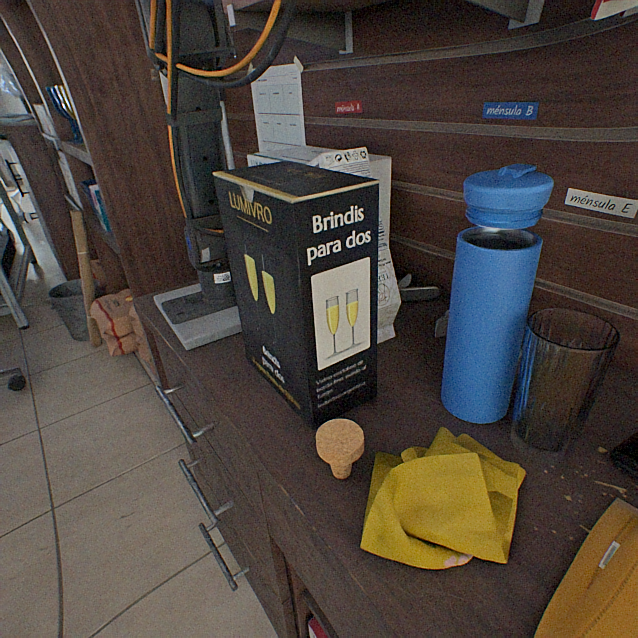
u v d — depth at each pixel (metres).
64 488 1.250
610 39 0.437
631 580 0.309
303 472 0.413
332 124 0.814
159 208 1.343
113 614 0.949
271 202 0.368
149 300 0.775
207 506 0.717
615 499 0.366
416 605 0.304
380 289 0.555
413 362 0.559
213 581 0.988
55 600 0.992
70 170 1.652
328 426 0.399
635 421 0.446
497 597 0.306
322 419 0.464
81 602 0.979
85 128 1.151
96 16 1.090
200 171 0.556
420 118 0.643
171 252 1.416
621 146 0.450
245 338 0.560
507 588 0.311
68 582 1.018
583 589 0.305
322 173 0.424
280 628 0.752
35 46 1.486
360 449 0.378
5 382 1.739
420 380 0.526
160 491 1.220
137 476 1.272
